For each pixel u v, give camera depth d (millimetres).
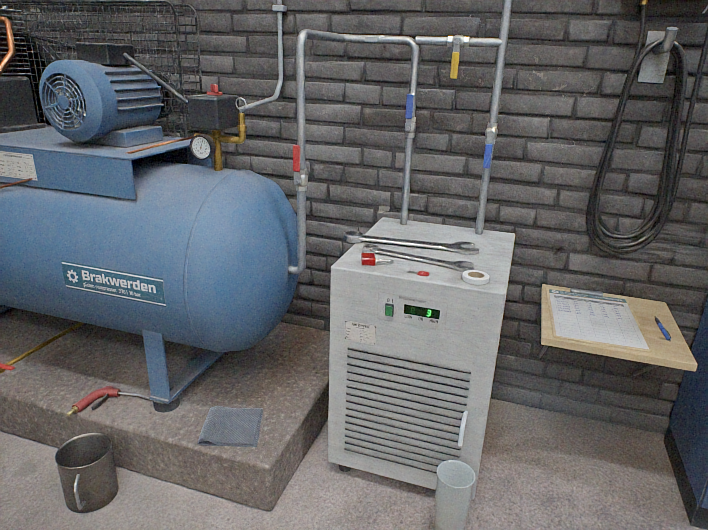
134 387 1554
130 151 1299
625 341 1287
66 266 1321
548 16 1376
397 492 1410
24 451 1504
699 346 1462
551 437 1639
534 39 1403
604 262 1541
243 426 1400
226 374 1633
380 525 1308
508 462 1530
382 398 1318
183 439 1354
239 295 1267
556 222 1544
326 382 1618
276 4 1580
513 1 1386
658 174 1422
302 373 1653
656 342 1297
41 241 1333
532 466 1518
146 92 1413
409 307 1204
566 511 1370
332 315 1279
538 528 1317
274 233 1343
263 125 1727
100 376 1600
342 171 1701
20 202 1368
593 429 1682
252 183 1336
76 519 1294
